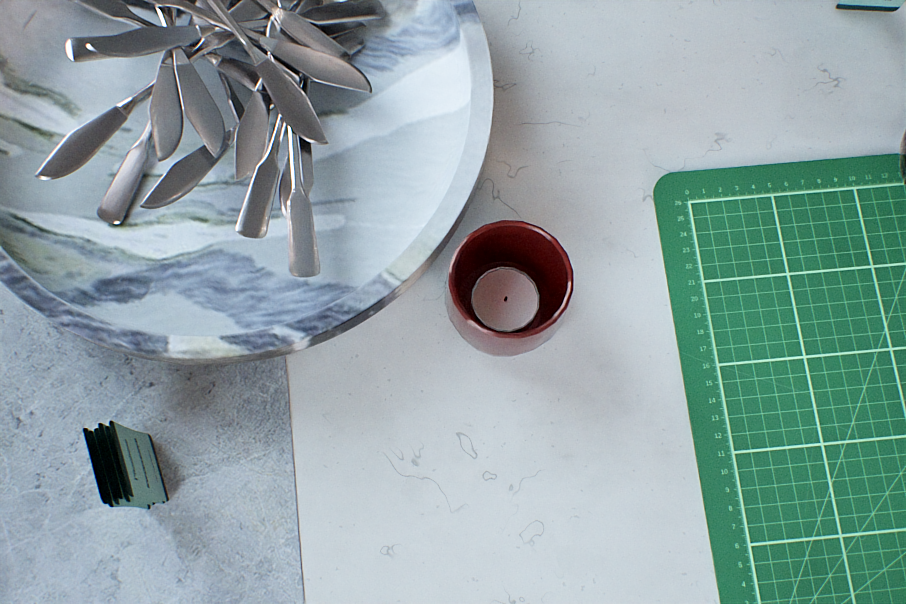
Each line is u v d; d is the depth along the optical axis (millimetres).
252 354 430
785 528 459
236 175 462
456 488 465
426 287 493
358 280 469
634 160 514
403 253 444
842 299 491
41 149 493
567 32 536
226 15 471
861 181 510
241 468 465
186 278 476
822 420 474
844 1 533
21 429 469
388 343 485
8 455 465
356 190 490
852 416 475
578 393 479
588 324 489
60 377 476
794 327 487
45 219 480
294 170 460
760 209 505
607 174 512
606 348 486
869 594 451
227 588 450
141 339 430
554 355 484
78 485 462
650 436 473
